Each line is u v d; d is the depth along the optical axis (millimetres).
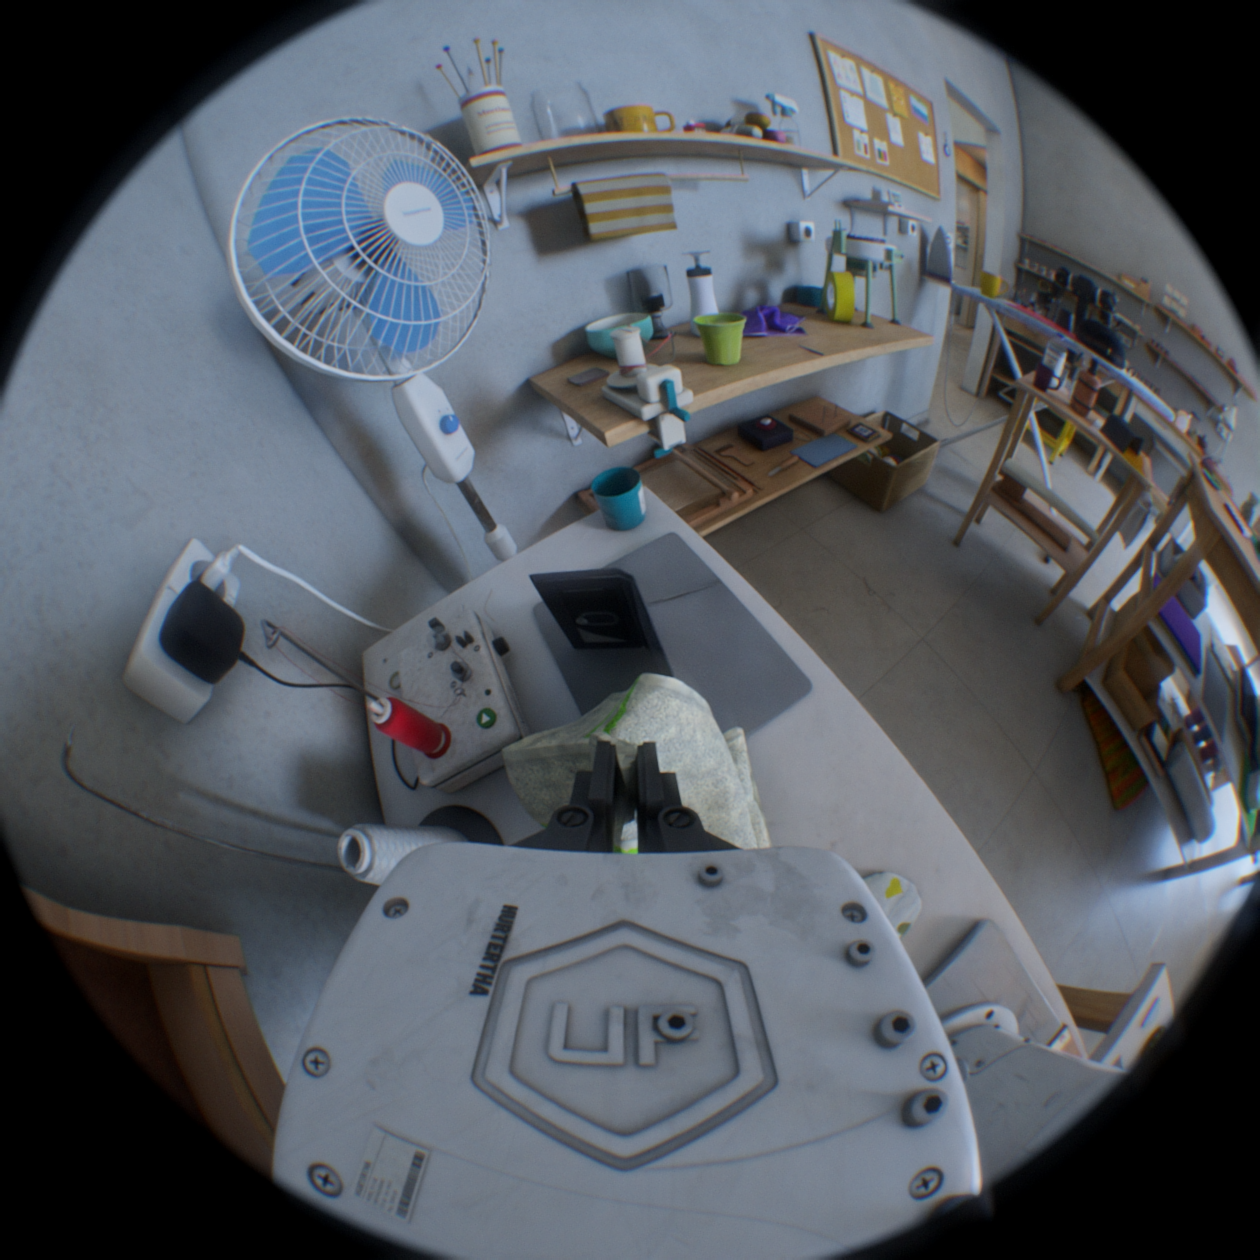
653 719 196
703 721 221
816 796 249
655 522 440
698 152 415
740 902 55
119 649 88
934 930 162
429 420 473
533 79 196
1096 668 598
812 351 594
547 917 51
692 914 52
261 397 348
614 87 255
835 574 1219
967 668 923
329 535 481
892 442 1442
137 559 117
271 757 210
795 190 562
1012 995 88
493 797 294
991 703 840
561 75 202
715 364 596
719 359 582
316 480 490
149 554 131
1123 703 514
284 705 256
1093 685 618
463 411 727
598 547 435
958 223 2137
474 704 294
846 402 1288
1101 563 922
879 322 712
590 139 290
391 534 777
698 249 657
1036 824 594
